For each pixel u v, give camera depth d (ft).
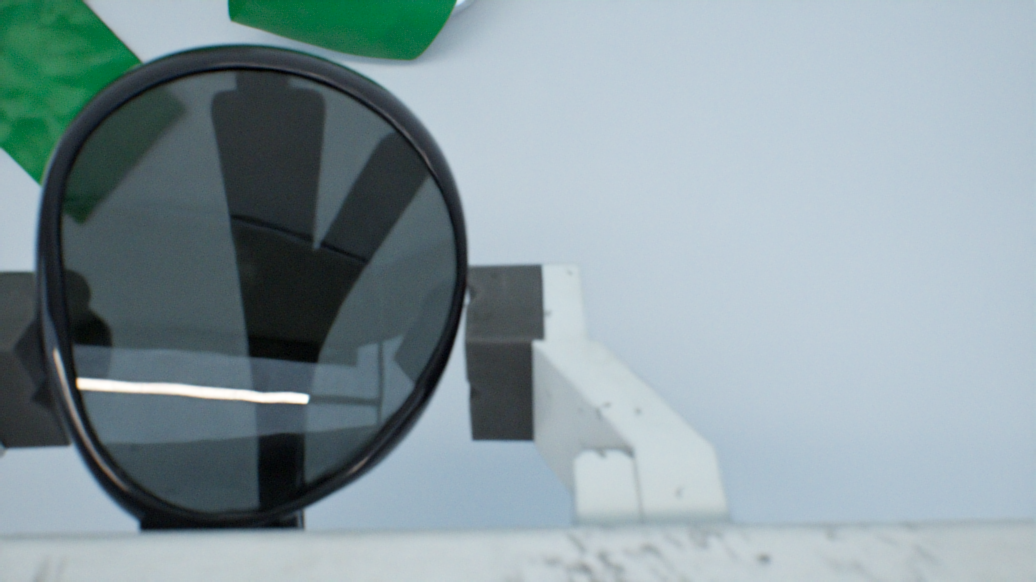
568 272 0.333
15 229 0.881
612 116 0.853
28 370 0.311
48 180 0.320
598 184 0.849
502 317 0.313
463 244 0.362
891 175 0.833
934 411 0.815
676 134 0.848
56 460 0.861
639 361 0.835
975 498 0.807
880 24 0.844
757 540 0.203
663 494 0.242
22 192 0.884
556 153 0.854
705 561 0.197
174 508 0.305
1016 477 0.807
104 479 0.300
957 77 0.836
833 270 0.830
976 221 0.826
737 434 0.824
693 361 0.832
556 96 0.858
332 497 0.843
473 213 0.855
